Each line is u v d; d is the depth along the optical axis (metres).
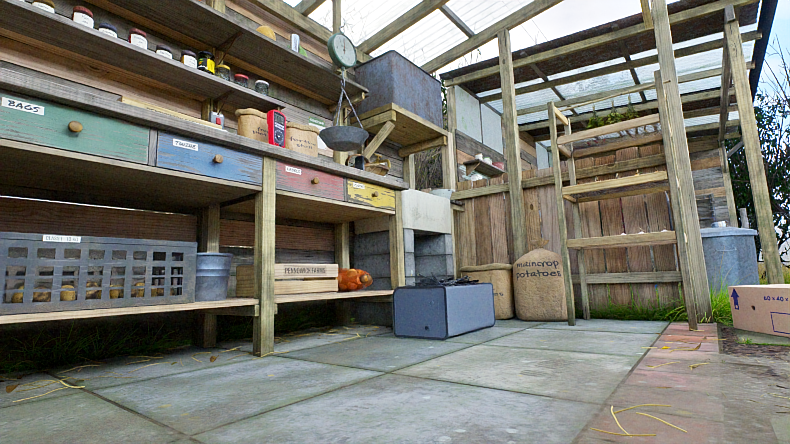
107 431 0.793
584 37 3.499
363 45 3.070
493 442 0.680
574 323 2.169
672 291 2.264
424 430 0.744
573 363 1.258
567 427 0.735
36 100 1.111
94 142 1.206
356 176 2.070
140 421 0.846
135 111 1.266
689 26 3.287
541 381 1.057
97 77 1.750
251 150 1.616
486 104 4.918
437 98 3.174
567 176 2.647
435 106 3.133
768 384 0.967
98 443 0.732
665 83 2.317
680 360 1.248
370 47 3.020
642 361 1.253
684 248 1.894
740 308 1.839
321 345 1.796
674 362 1.148
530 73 4.191
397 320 1.978
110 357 1.649
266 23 2.508
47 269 1.426
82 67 1.710
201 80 1.882
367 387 1.059
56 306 1.131
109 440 0.745
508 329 2.122
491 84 4.514
